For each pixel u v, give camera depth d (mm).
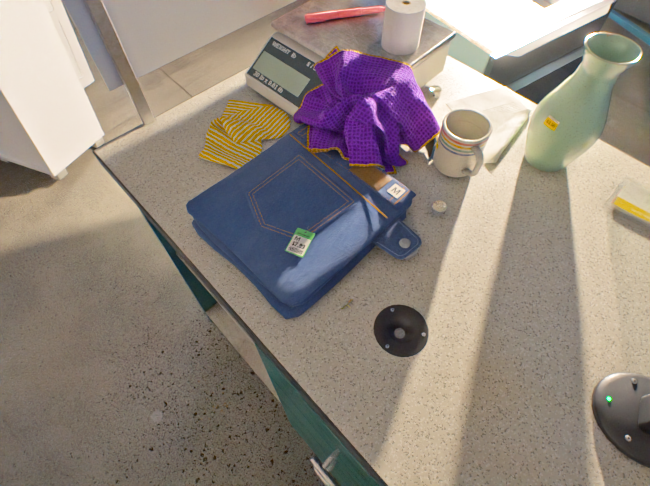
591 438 534
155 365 1482
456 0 1330
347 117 714
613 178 766
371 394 564
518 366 583
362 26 843
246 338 1423
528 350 595
